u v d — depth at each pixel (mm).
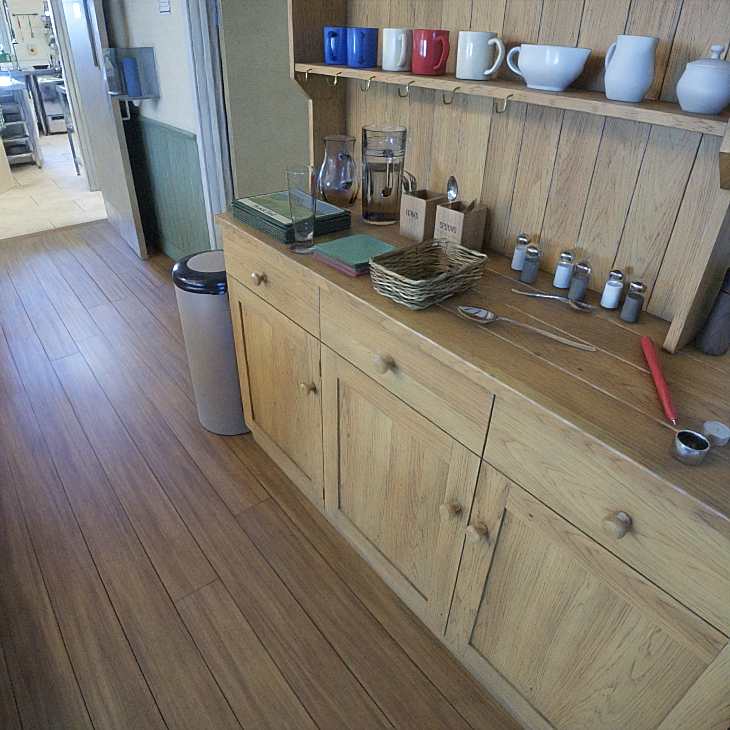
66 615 1425
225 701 1257
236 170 2738
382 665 1345
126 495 1809
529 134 1165
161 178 3274
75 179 5393
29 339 2665
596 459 775
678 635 753
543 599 985
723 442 733
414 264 1194
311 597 1506
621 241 1081
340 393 1350
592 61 1000
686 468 698
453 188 1259
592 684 950
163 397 2285
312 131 1594
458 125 1312
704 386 864
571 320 1049
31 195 4891
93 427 2104
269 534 1691
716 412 804
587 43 995
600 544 824
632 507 750
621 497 760
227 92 2536
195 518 1736
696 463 699
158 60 2748
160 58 2719
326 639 1404
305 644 1389
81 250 3707
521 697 1139
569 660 981
